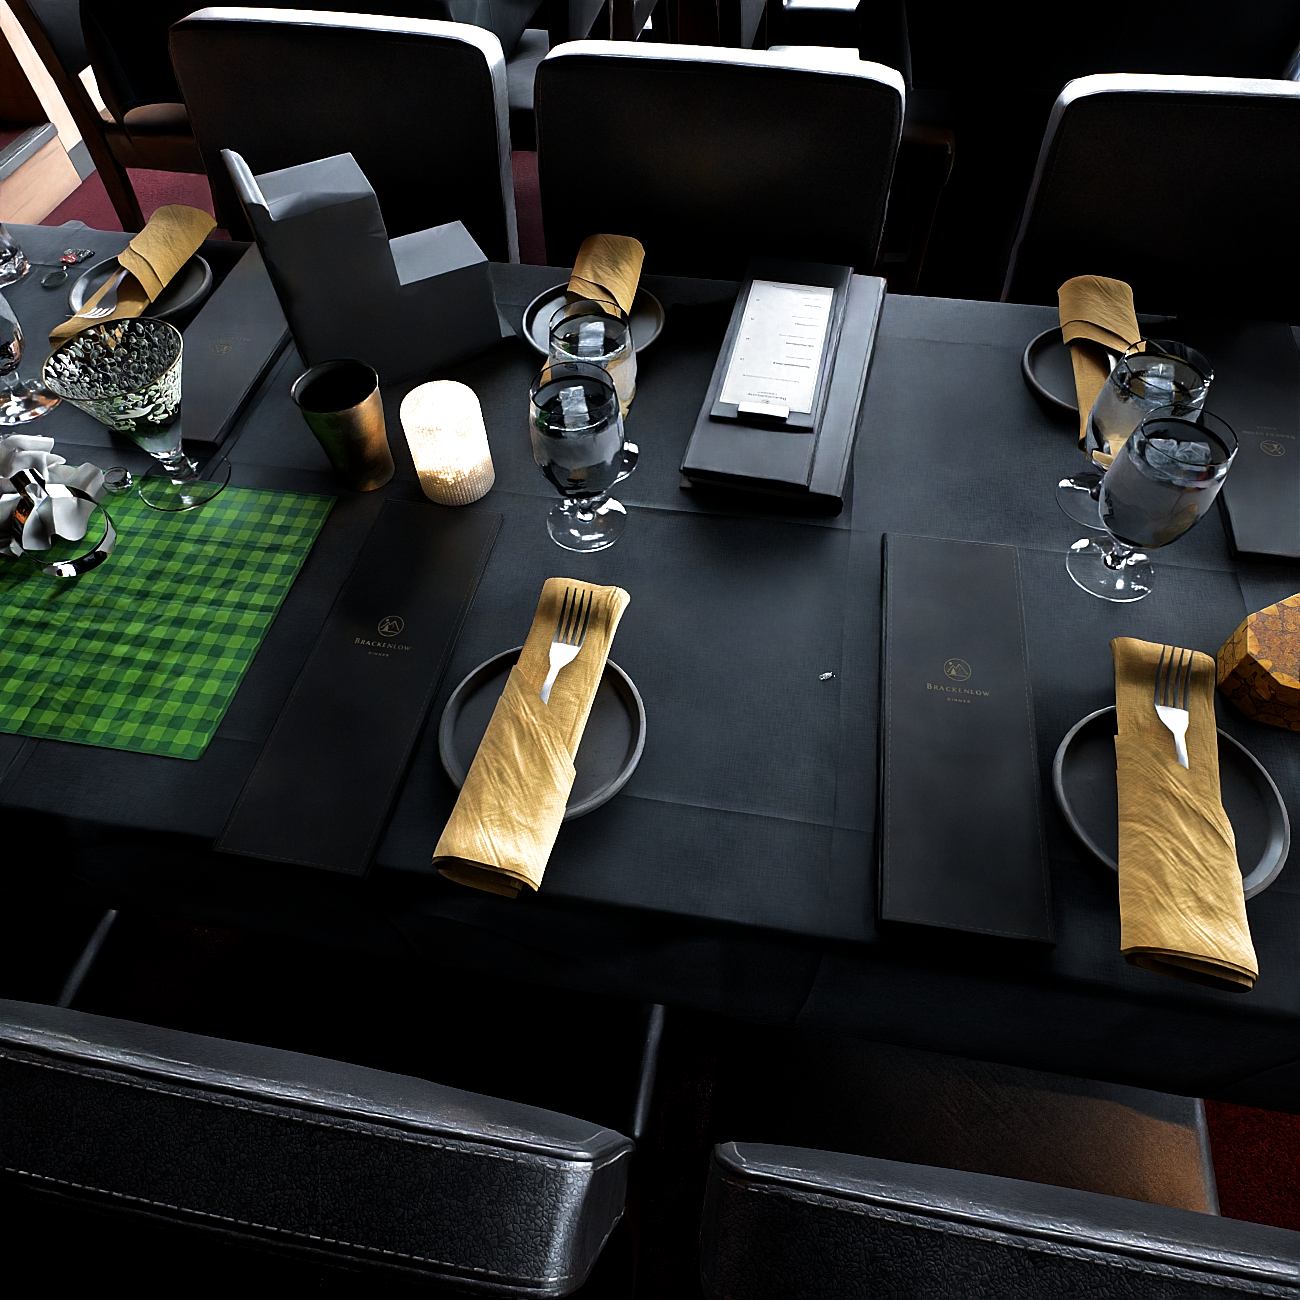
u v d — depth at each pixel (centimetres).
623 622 81.1
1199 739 69.6
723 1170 42.2
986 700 74.0
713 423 90.4
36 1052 43.4
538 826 65.4
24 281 115.0
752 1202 40.0
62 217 269.0
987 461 92.4
